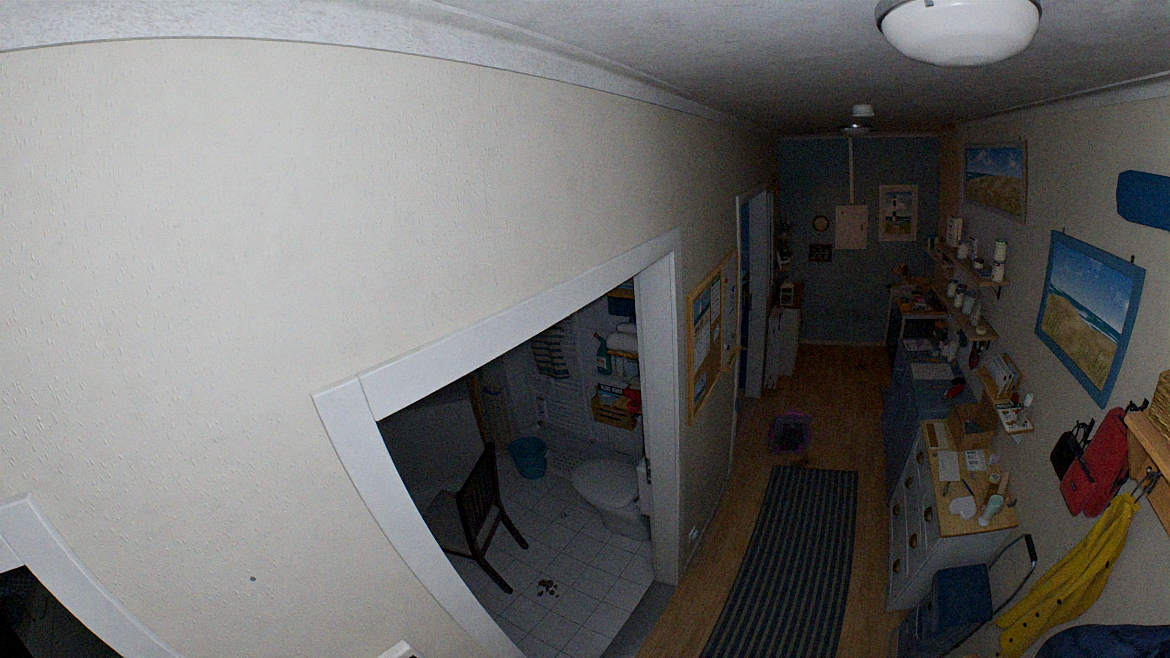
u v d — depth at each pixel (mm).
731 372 2060
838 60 774
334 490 274
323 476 268
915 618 593
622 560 1615
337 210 342
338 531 255
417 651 238
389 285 399
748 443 2638
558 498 2168
